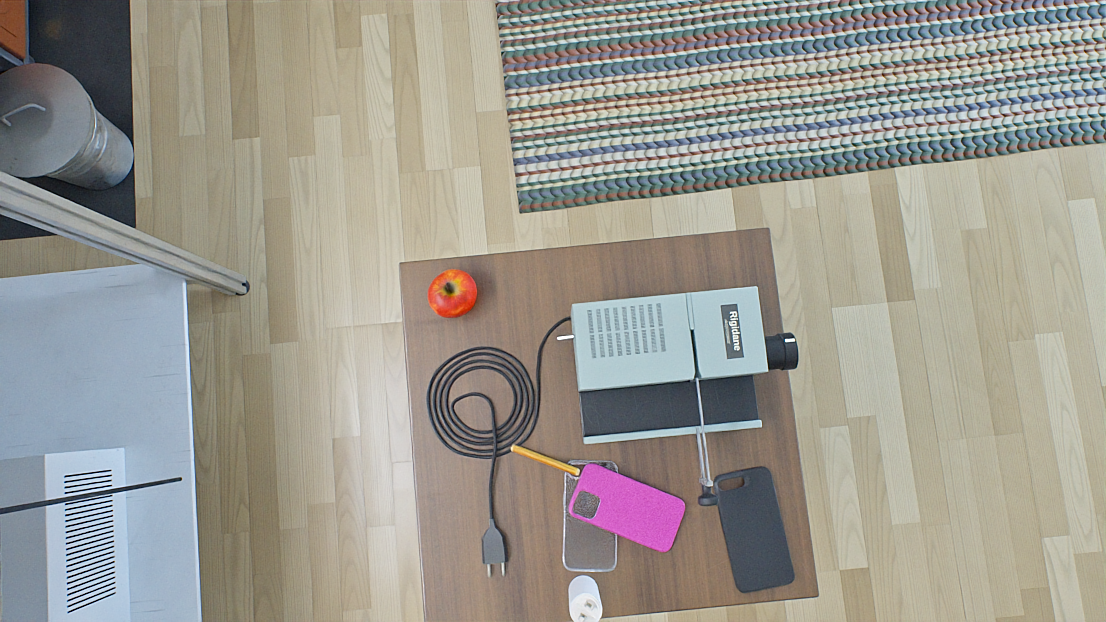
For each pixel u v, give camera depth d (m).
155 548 1.437
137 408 1.471
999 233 1.747
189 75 1.803
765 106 1.784
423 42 1.811
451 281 0.943
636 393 0.955
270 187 1.767
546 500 0.968
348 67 1.804
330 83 1.799
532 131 1.778
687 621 1.641
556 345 0.993
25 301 1.498
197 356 1.718
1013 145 1.769
